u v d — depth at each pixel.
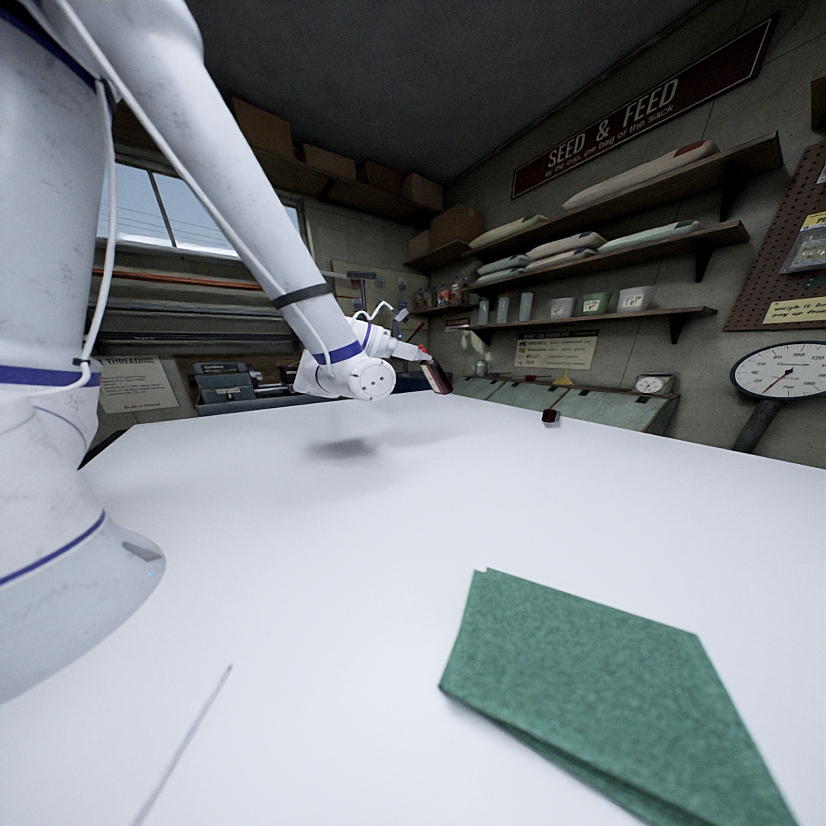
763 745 0.171
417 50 1.120
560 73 1.222
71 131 0.276
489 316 2.068
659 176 0.998
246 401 1.552
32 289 0.283
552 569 0.307
